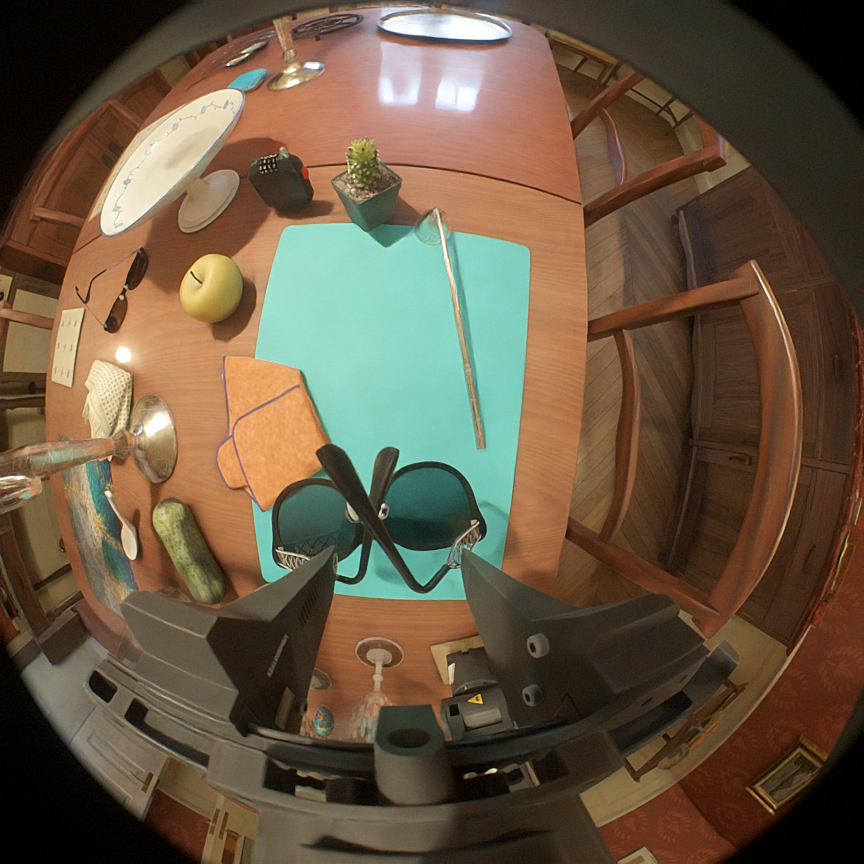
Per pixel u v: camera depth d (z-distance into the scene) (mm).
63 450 83
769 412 203
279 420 252
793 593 453
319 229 250
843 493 342
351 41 191
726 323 927
